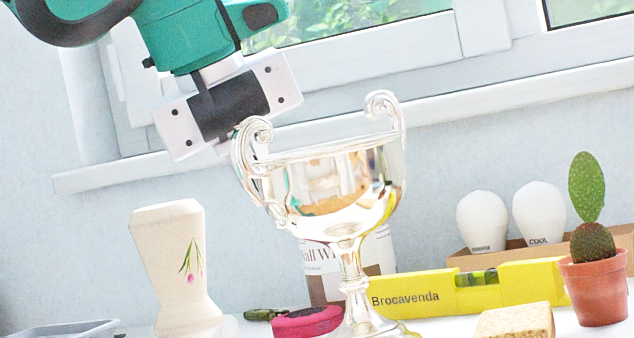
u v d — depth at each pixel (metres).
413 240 1.462
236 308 1.565
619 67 1.305
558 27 1.488
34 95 1.642
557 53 1.463
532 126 1.390
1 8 1.645
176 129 1.084
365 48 1.532
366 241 1.339
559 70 1.466
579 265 1.038
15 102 1.655
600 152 1.364
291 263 1.527
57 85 1.626
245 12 1.073
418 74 1.533
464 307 1.225
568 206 1.386
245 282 1.555
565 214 1.301
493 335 0.967
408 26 1.507
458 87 1.515
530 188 1.299
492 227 1.319
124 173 1.556
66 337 1.367
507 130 1.402
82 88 1.656
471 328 1.154
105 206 1.621
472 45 1.479
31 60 1.636
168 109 1.079
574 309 1.065
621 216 1.364
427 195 1.448
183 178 1.570
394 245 1.472
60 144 1.635
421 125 1.401
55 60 1.622
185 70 1.082
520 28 1.476
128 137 1.704
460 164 1.428
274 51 1.109
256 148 1.118
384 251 1.354
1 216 1.688
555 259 1.168
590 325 1.051
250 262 1.549
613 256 1.056
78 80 1.651
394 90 1.547
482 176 1.420
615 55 1.437
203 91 1.071
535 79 1.343
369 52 1.530
